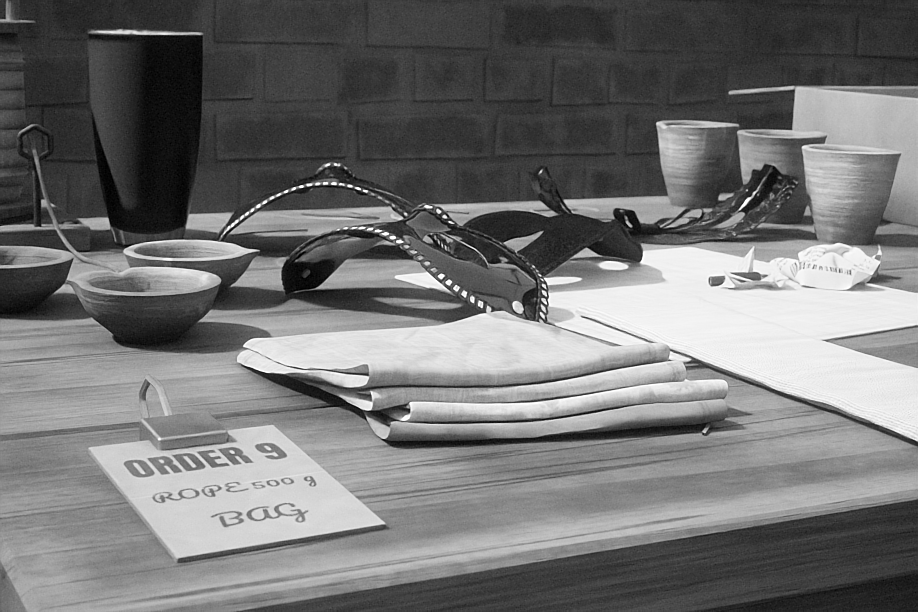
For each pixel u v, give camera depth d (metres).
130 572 0.466
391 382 0.613
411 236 0.825
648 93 2.580
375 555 0.486
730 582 0.533
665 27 2.570
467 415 0.614
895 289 0.979
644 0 2.542
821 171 1.161
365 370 0.619
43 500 0.530
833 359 0.746
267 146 2.281
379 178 2.381
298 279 0.907
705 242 1.167
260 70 2.258
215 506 0.513
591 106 2.535
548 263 0.937
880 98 1.314
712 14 2.608
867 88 1.453
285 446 0.571
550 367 0.647
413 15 2.352
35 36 2.097
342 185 1.026
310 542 0.496
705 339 0.779
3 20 1.053
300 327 0.822
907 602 0.592
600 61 2.523
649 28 2.556
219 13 2.209
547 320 0.838
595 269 1.021
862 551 0.560
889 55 2.806
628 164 2.591
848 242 1.172
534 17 2.451
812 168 1.169
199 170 2.244
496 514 0.529
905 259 1.113
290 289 0.903
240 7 2.222
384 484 0.558
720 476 0.579
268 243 1.102
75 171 2.160
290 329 0.816
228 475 0.540
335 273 0.988
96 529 0.502
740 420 0.660
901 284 1.008
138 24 2.160
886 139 1.311
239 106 2.253
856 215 1.161
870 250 1.151
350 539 0.500
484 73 2.429
